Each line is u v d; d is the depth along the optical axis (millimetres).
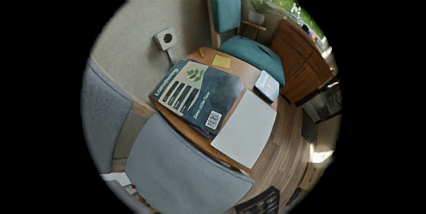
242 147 175
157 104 233
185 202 96
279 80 286
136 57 142
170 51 250
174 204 84
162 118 221
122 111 102
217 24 231
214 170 157
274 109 222
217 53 336
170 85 245
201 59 316
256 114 209
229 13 214
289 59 369
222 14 194
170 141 185
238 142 181
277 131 615
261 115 208
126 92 114
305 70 287
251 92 239
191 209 81
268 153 534
